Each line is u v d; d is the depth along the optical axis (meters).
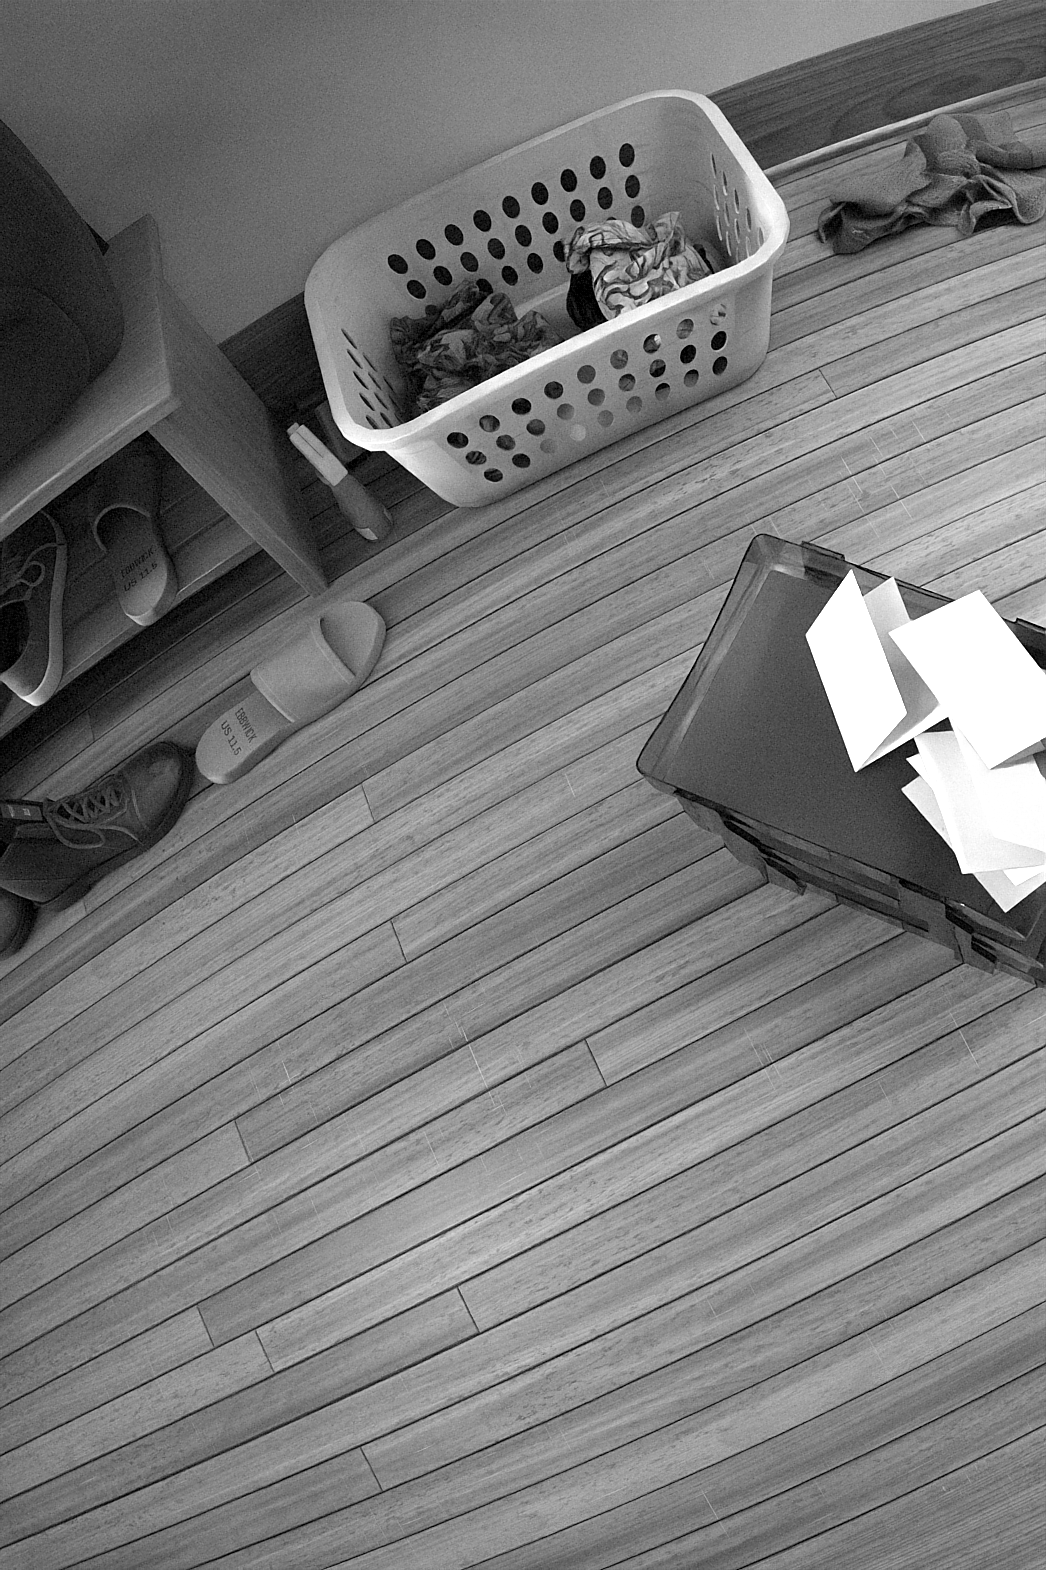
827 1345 1.196
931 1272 1.213
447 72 1.087
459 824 1.311
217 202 1.059
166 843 1.306
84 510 1.249
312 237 1.199
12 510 0.905
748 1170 1.233
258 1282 1.198
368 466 1.414
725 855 1.302
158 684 1.352
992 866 1.035
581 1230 1.219
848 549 1.378
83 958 1.275
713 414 1.422
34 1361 1.164
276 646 1.360
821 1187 1.230
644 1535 1.150
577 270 1.328
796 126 1.439
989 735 1.049
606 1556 1.144
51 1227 1.203
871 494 1.394
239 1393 1.170
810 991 1.272
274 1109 1.240
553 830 1.308
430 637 1.359
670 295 1.173
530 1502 1.155
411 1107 1.243
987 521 1.386
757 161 1.471
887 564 1.374
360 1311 1.195
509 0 1.035
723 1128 1.242
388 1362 1.184
